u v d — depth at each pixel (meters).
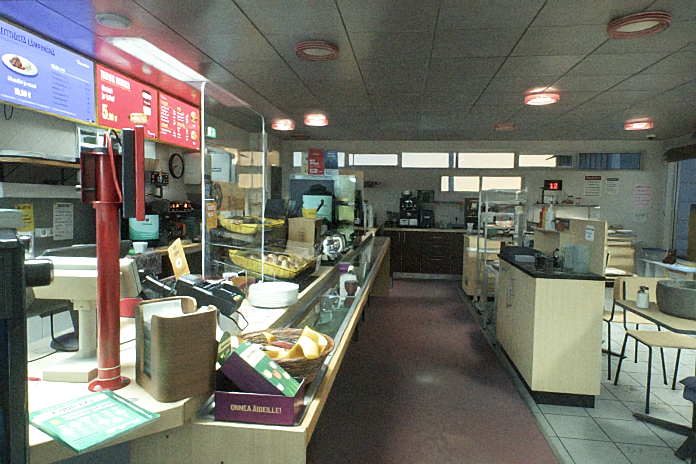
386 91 4.745
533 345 3.070
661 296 2.664
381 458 2.411
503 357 4.028
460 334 4.699
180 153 5.508
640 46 3.320
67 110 3.583
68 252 1.251
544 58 3.605
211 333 1.033
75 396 1.008
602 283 2.991
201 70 4.118
